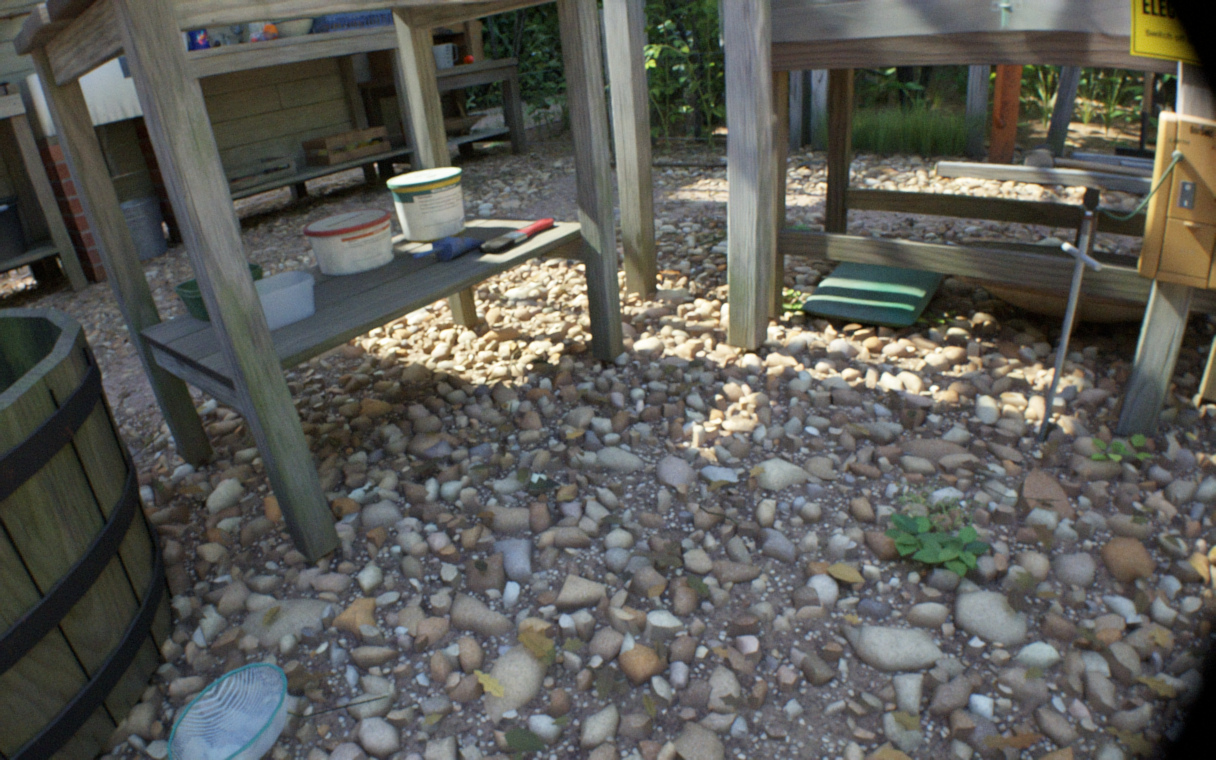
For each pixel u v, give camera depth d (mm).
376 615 809
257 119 3634
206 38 2801
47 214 2492
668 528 879
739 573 772
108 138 2854
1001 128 2382
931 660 622
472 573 838
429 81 1366
